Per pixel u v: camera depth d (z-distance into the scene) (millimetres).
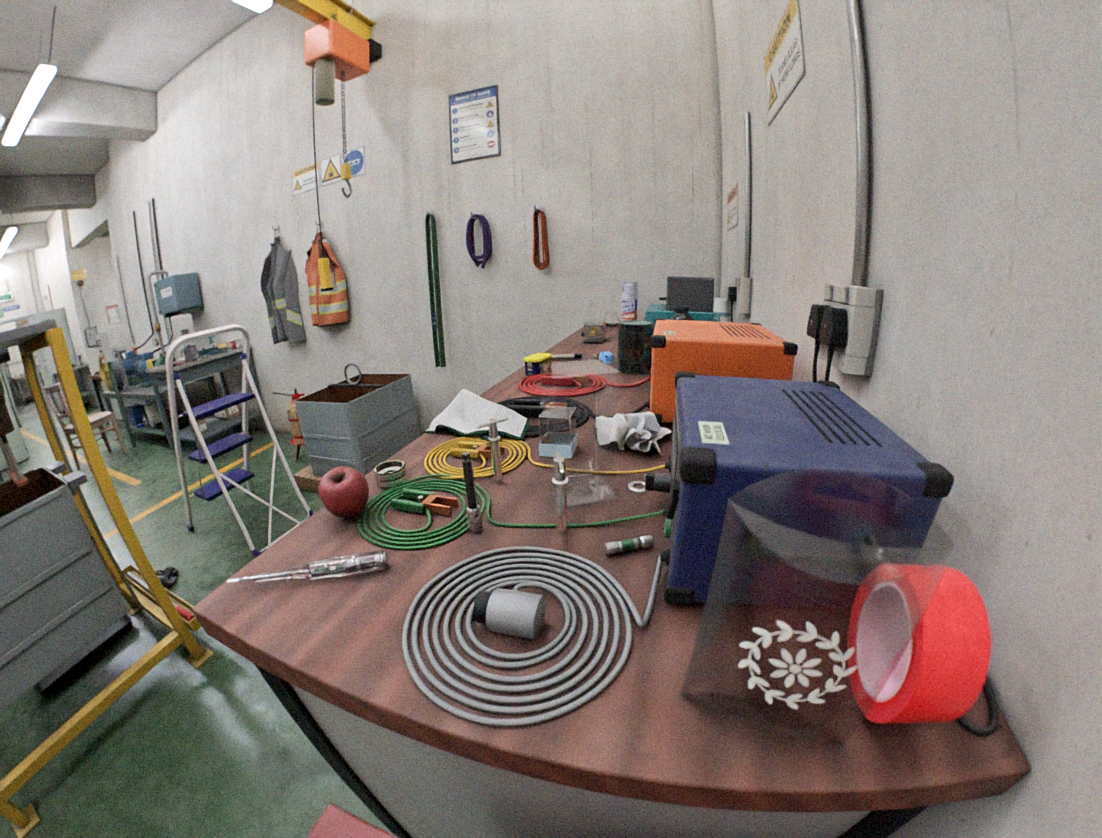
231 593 351
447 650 307
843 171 517
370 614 342
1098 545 131
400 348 2730
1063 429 170
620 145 1907
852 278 496
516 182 2124
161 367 2580
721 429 342
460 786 349
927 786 152
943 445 318
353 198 2404
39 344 715
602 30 1665
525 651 307
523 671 288
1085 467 149
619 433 652
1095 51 79
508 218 2216
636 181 1962
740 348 666
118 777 639
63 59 1380
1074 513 154
